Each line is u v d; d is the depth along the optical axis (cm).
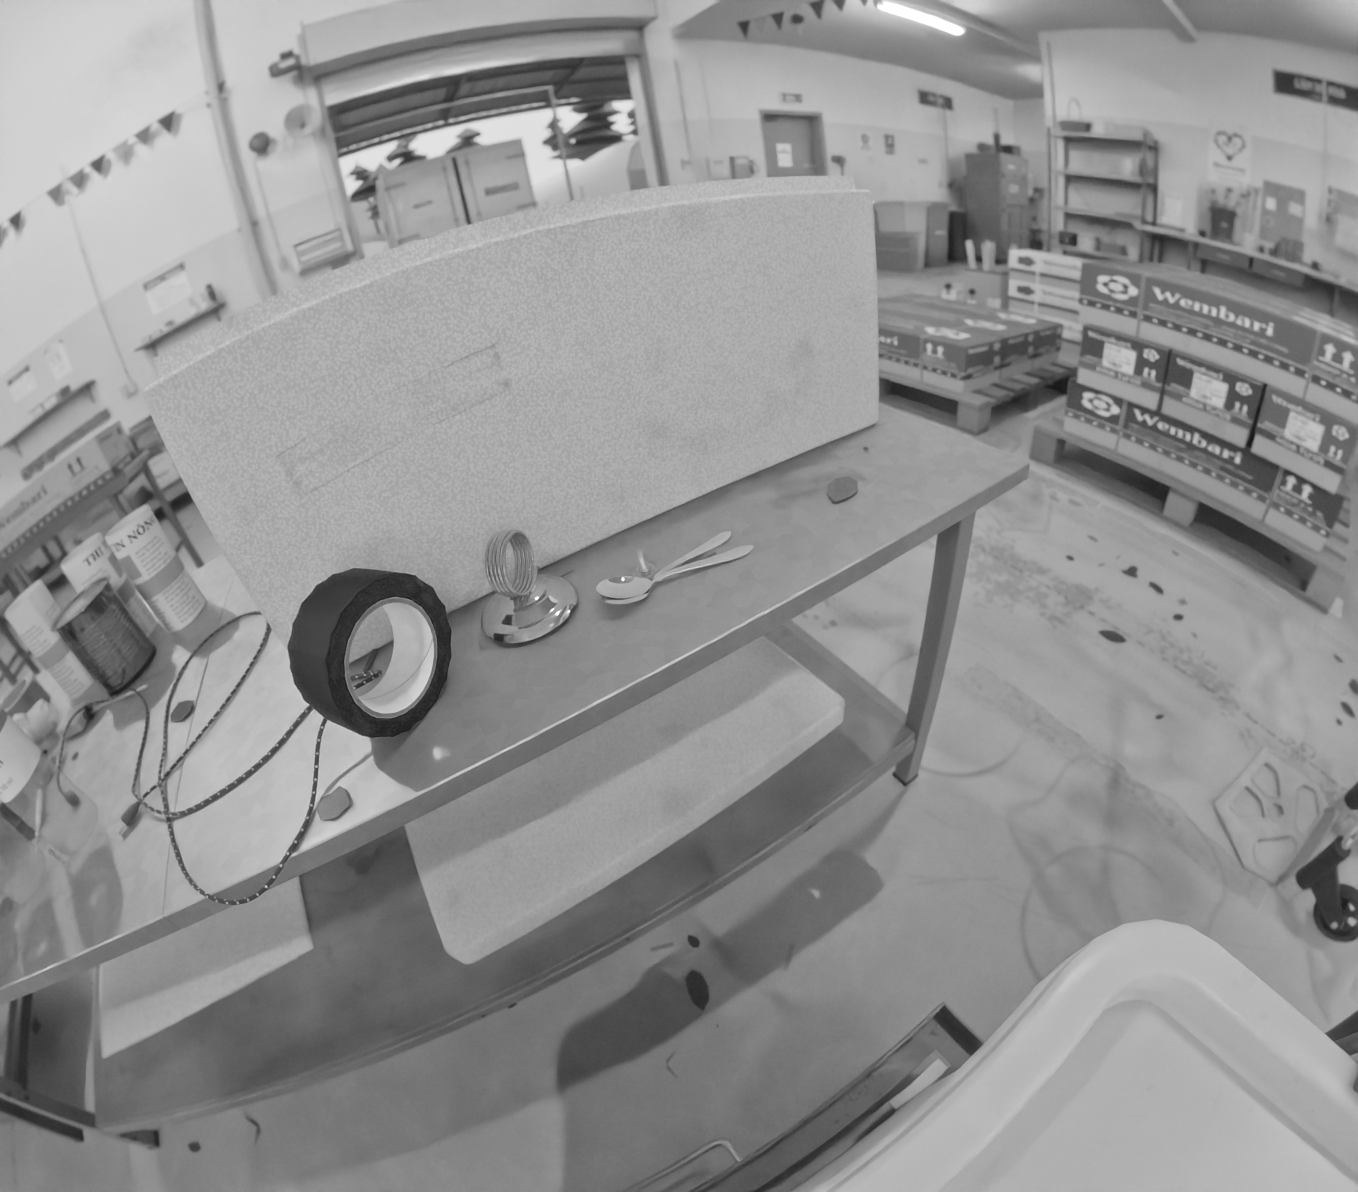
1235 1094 11.1
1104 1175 11.3
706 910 80.7
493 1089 59.2
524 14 290.2
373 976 60.4
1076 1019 16.0
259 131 264.9
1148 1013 16.5
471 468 41.4
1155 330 118.1
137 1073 39.7
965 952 67.1
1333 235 190.0
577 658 39.9
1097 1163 11.9
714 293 45.0
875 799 91.5
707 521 52.1
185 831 29.8
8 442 227.7
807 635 106.7
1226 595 109.6
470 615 46.1
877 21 347.3
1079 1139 13.2
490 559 39.8
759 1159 41.8
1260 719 80.3
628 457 48.8
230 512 31.7
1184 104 240.7
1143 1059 14.9
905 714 88.2
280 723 38.4
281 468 32.8
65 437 277.1
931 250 601.8
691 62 410.7
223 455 29.7
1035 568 132.0
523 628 41.9
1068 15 246.6
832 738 84.8
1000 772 90.0
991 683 106.2
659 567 47.4
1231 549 120.4
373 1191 43.6
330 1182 43.2
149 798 32.5
